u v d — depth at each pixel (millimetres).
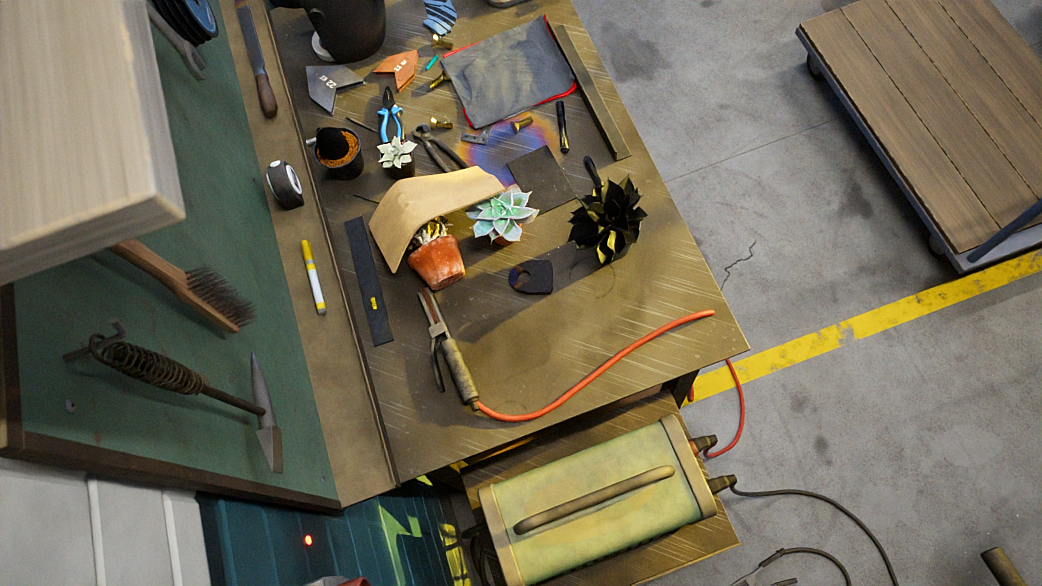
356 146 1473
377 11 1566
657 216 1418
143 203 288
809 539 1937
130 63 313
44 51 320
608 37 2665
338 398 1069
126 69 311
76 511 525
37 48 322
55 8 330
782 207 2322
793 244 2269
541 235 1429
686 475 1257
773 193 2345
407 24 1680
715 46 2596
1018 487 1933
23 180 294
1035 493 1924
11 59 321
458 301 1394
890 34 2298
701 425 2083
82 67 314
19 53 322
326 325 1117
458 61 1615
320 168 1549
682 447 1275
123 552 561
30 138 302
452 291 1403
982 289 2149
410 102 1592
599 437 1553
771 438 2048
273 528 839
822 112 2442
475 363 1341
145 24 347
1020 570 1859
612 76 2595
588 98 1496
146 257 640
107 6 327
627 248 1344
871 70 2254
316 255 1168
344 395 1070
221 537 712
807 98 2470
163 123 322
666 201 1429
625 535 1235
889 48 2278
